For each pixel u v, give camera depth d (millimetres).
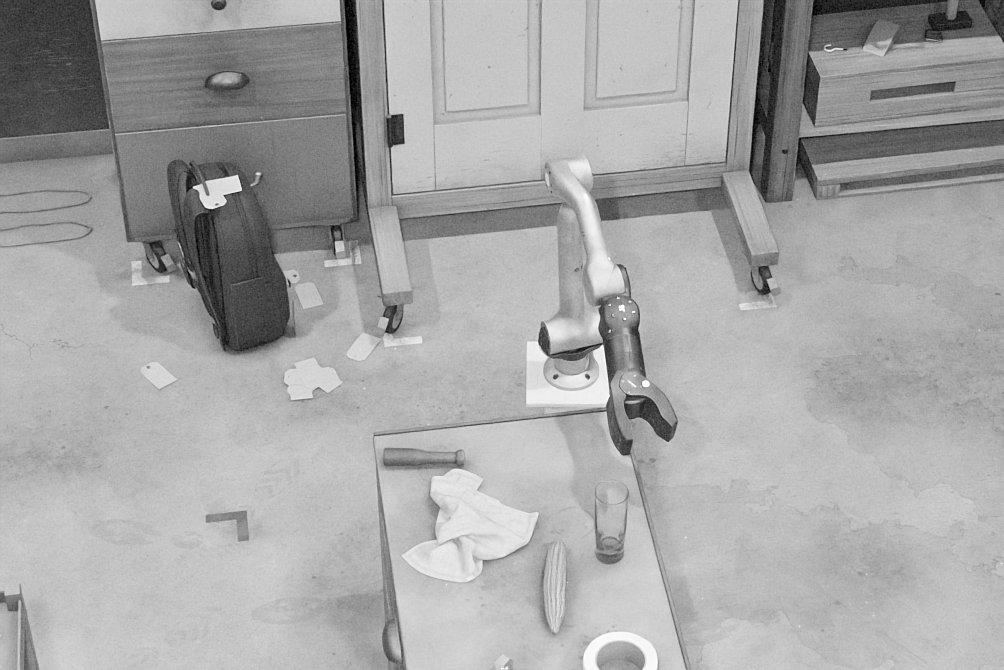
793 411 5256
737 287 5575
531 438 3980
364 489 5036
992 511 5036
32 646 3742
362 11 5144
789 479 5093
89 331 5396
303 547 4903
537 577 3740
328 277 5563
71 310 5449
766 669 4686
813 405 5272
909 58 5669
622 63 5390
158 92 5181
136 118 5218
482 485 3893
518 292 5540
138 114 5211
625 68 5401
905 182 5884
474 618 3672
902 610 4814
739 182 5645
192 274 5558
